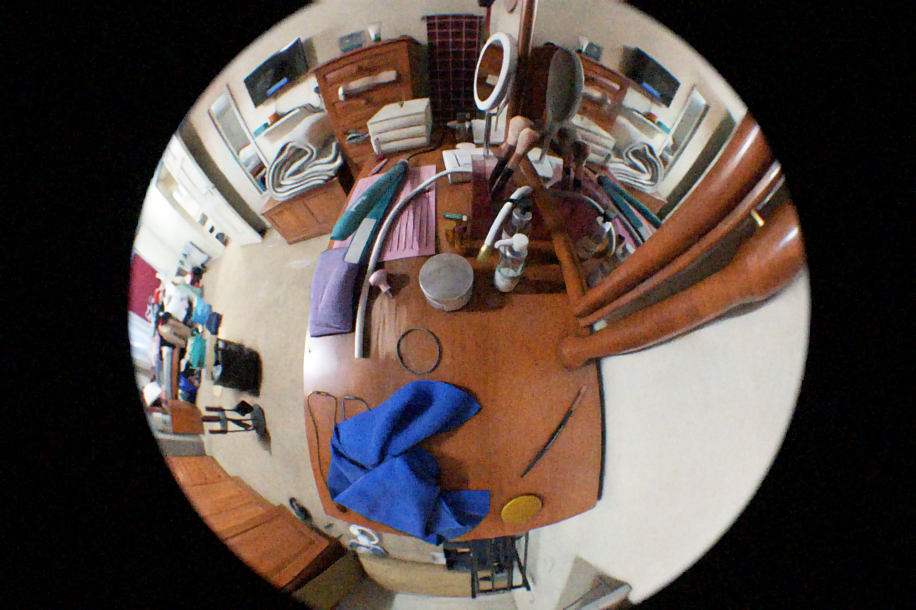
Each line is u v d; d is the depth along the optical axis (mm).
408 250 287
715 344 68
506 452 194
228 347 602
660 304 93
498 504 164
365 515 127
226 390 707
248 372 738
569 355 219
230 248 1327
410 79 434
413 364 231
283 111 425
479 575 359
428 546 523
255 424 673
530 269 283
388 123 327
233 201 800
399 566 366
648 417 137
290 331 976
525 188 220
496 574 312
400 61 327
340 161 731
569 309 262
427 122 373
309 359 224
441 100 765
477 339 245
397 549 484
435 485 157
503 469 185
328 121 626
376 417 192
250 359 784
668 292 128
